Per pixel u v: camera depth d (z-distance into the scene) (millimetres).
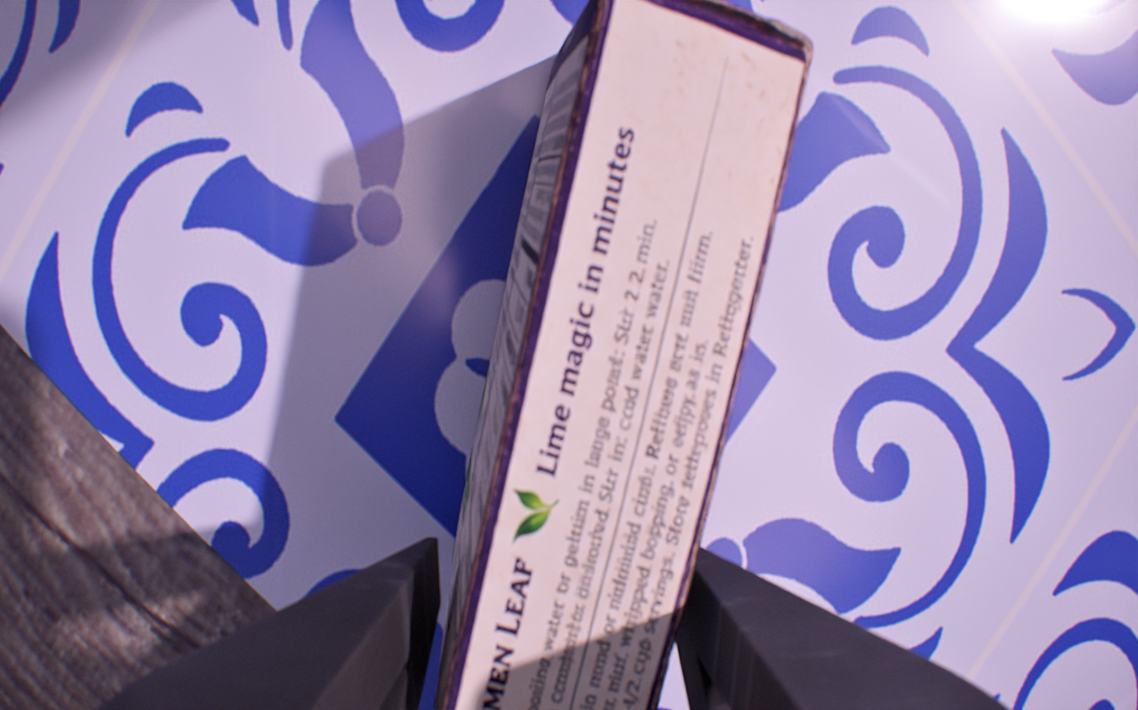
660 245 110
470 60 178
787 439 189
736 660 107
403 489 187
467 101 178
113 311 180
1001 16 181
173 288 180
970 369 189
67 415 183
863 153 183
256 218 179
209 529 186
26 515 184
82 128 175
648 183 109
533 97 179
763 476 190
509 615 115
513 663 116
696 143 109
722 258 111
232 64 175
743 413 188
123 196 177
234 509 185
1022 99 183
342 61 176
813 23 180
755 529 191
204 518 185
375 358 183
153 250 179
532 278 115
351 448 185
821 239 185
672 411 113
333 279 181
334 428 184
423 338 183
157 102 175
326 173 179
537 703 117
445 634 140
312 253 180
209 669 92
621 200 110
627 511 114
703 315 112
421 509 187
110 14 173
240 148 177
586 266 110
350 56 176
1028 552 195
